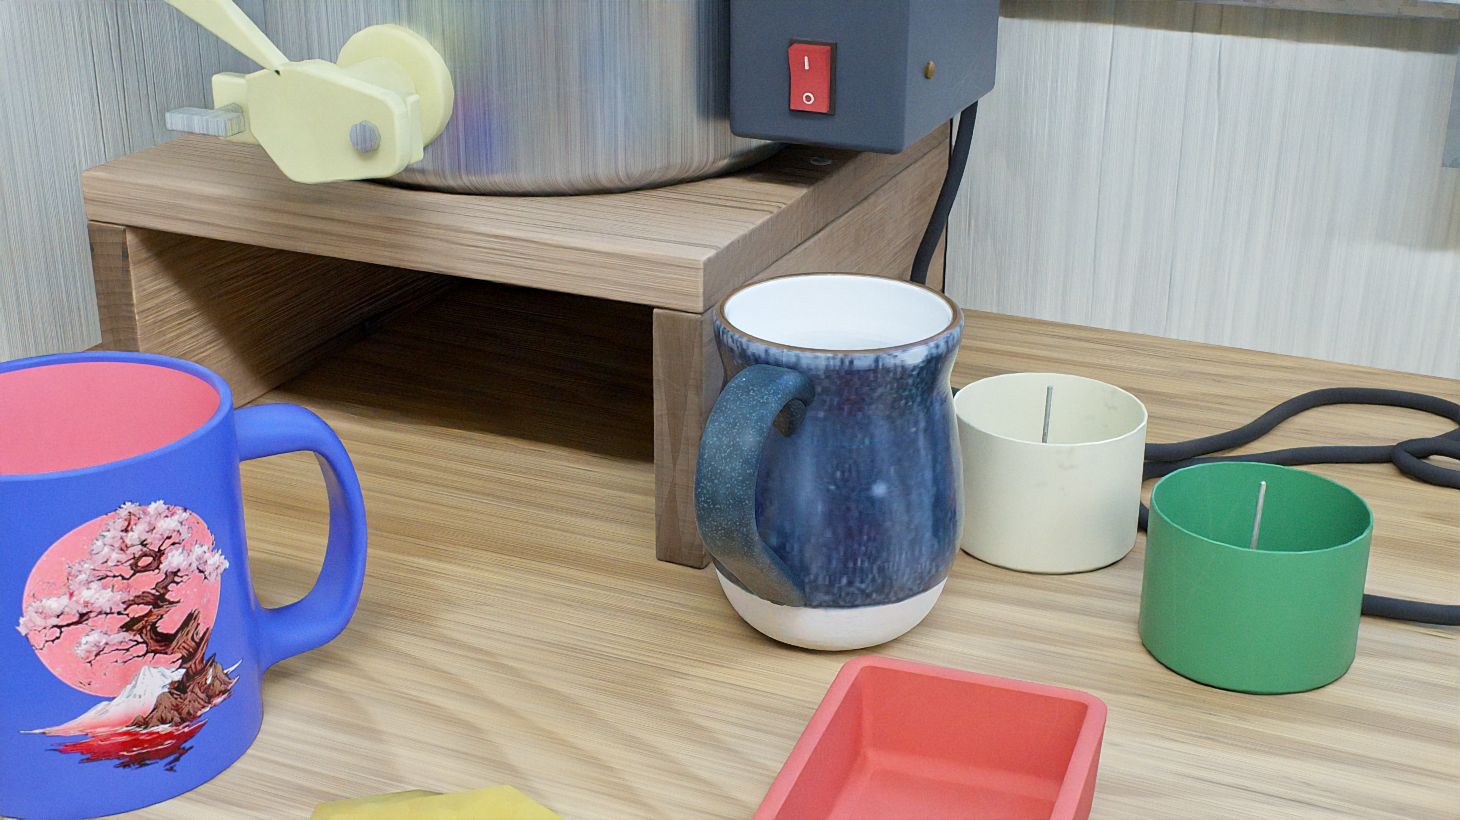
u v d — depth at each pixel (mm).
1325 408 793
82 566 492
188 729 524
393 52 651
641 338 865
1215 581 572
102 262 717
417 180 675
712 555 603
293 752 549
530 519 692
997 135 870
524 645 607
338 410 785
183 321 744
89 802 516
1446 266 810
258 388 795
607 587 644
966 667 596
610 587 644
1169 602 587
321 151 613
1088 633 616
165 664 513
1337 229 823
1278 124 818
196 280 748
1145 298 868
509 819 476
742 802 527
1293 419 782
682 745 554
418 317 889
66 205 824
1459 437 753
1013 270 889
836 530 570
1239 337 857
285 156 619
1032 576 653
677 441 641
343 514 574
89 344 850
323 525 686
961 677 523
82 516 487
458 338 864
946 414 583
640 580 648
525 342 860
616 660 599
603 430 767
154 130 867
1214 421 779
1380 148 805
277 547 670
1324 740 558
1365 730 563
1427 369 828
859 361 553
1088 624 622
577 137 661
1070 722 516
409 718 567
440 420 776
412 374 823
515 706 573
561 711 571
